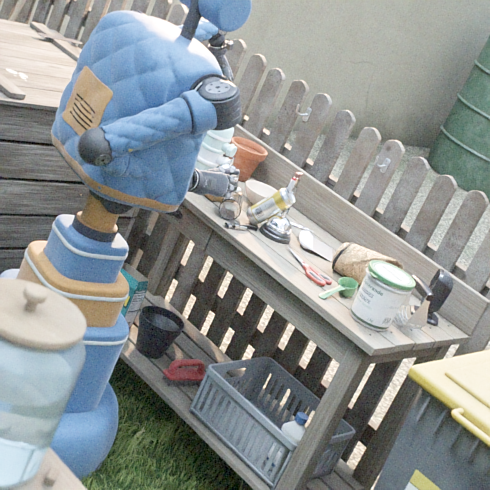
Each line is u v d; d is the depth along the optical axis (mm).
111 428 3096
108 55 2678
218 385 3105
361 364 2739
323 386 3549
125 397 3570
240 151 3415
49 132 3419
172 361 3447
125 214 3879
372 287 2746
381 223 3364
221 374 3199
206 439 3105
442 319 3073
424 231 3259
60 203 3626
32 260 2918
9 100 3220
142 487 3154
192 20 2720
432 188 3240
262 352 3699
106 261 2893
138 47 2599
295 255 3024
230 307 3798
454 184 3192
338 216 3338
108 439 3092
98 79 2678
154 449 3360
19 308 1371
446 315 3083
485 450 2323
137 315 3620
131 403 3551
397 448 2479
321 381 3547
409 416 2459
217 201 3201
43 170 3491
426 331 2932
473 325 3025
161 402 3587
